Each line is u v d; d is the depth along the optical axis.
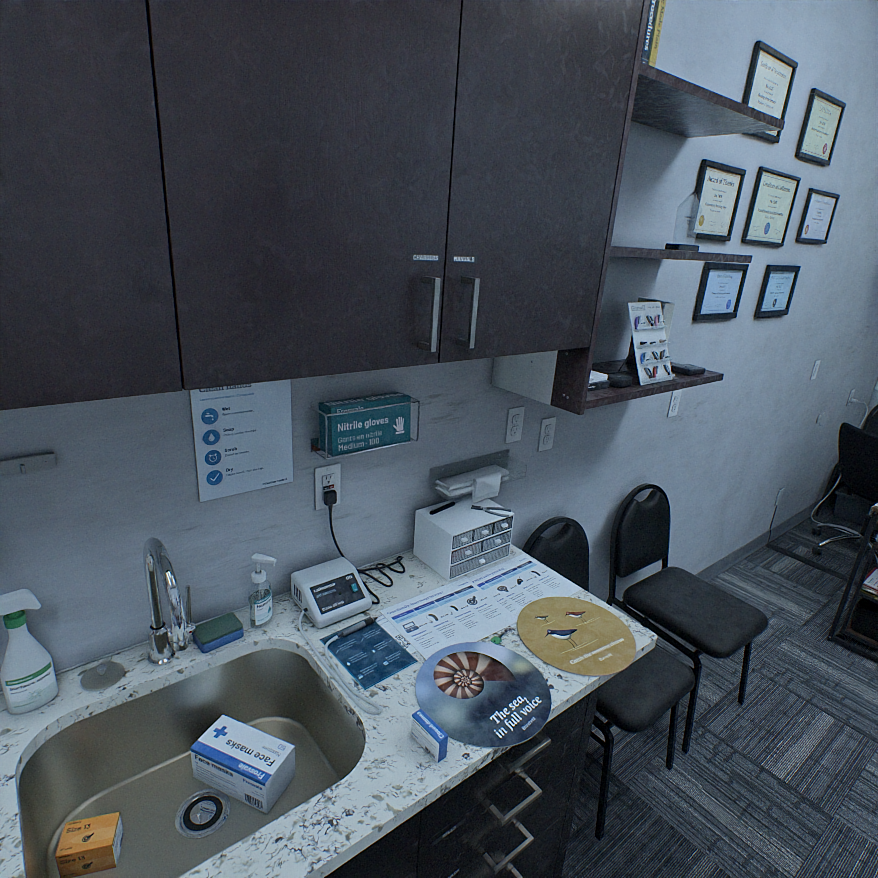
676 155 1.893
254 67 0.745
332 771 1.227
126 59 0.661
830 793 2.034
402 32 0.854
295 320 0.889
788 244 2.616
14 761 0.964
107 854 1.004
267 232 0.821
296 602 1.395
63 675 1.148
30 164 0.637
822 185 2.646
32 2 0.598
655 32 1.307
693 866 1.762
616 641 1.352
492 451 1.777
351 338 0.961
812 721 2.345
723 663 2.640
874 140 2.855
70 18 0.620
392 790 0.959
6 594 1.001
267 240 0.825
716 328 2.435
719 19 1.814
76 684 1.128
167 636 1.188
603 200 1.248
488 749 1.048
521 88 1.020
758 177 2.244
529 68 1.017
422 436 1.574
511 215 1.097
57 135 0.644
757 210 2.322
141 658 1.205
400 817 0.929
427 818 1.035
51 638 1.126
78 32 0.628
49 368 0.707
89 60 0.641
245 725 1.223
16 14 0.593
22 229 0.650
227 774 1.140
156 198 0.722
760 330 2.713
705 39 1.802
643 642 1.360
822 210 2.708
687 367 1.889
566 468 2.058
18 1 0.591
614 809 1.923
